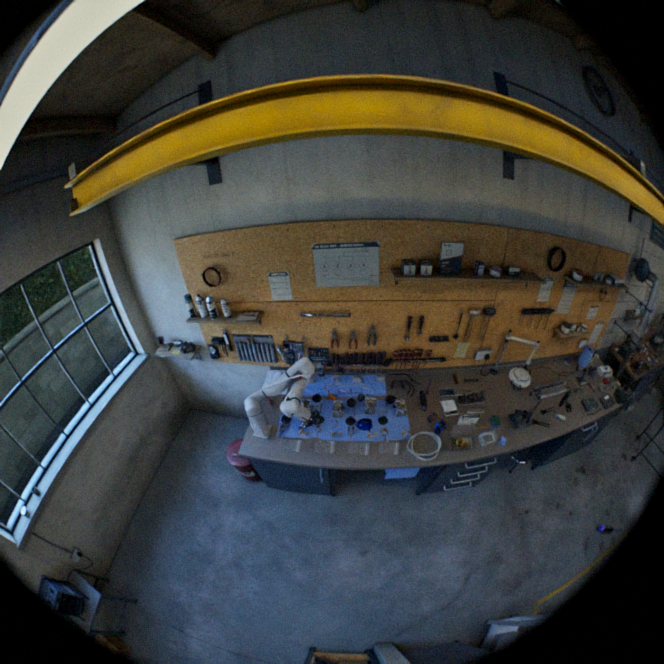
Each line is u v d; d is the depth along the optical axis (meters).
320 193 1.364
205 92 1.077
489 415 1.347
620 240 0.821
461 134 0.329
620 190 0.217
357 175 1.273
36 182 0.793
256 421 1.436
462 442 1.223
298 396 1.243
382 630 0.531
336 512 1.624
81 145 1.106
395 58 0.834
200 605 0.743
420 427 1.427
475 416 1.286
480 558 0.855
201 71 0.993
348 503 1.689
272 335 1.911
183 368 2.427
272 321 1.846
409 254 1.421
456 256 1.273
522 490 1.233
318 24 0.766
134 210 1.581
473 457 1.114
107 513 1.144
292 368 1.439
